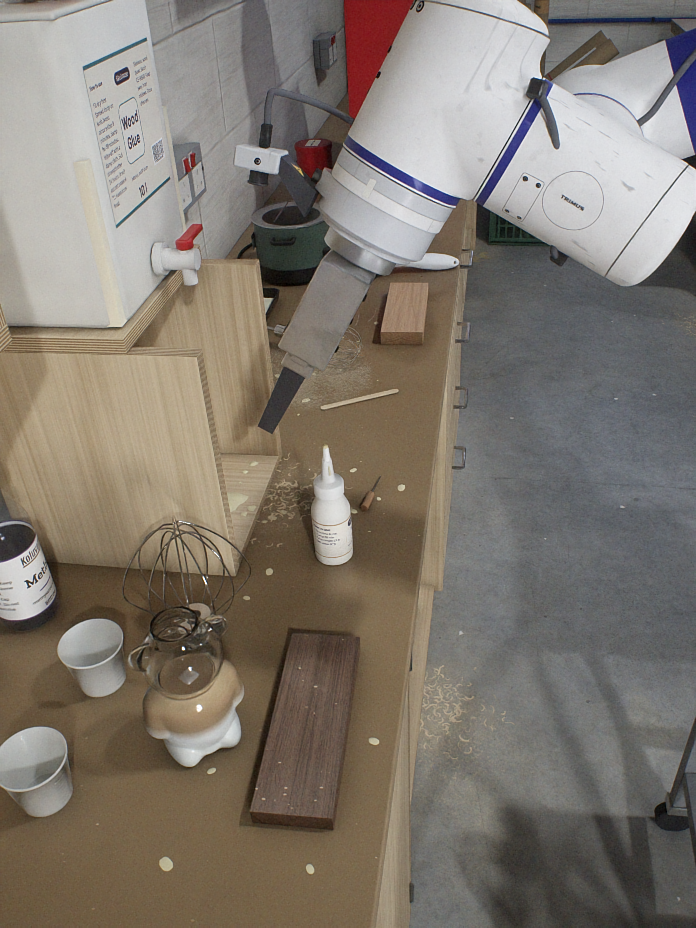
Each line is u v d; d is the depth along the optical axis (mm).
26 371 810
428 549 1956
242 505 1020
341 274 610
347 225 614
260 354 1016
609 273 615
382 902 845
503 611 2086
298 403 1233
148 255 830
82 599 916
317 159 2031
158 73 1334
